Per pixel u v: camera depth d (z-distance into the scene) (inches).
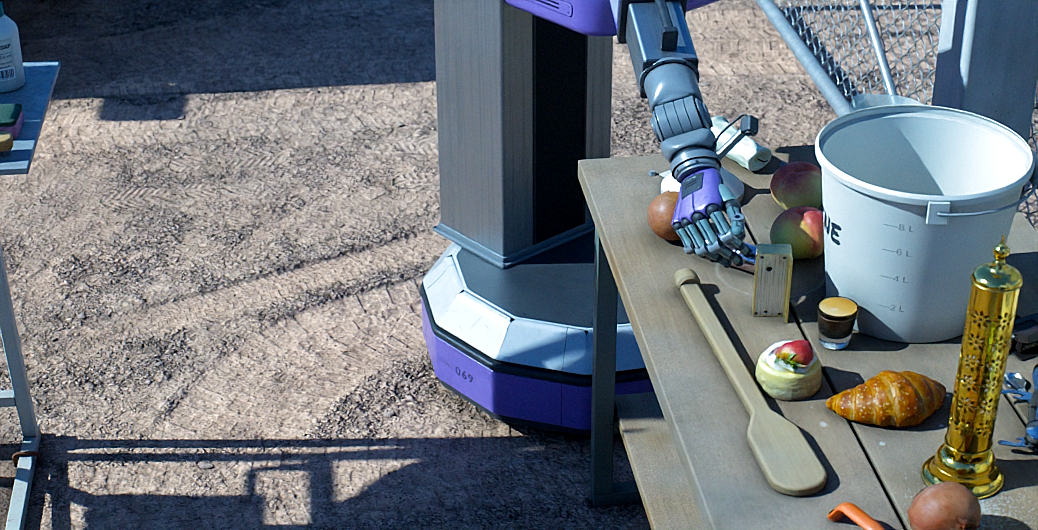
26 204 146.51
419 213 146.81
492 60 114.27
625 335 112.84
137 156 156.05
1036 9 120.00
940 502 66.01
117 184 150.63
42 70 99.19
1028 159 81.60
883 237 79.08
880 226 78.86
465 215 122.26
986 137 84.89
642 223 93.35
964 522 65.72
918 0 197.19
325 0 194.61
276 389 120.82
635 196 96.36
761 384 77.83
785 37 177.16
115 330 127.62
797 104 169.36
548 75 117.22
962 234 78.41
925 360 80.46
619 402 106.68
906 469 72.19
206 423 116.49
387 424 117.15
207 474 110.88
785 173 93.70
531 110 117.22
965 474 69.99
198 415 117.38
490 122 116.56
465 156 120.00
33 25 186.15
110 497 107.99
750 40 184.99
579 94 120.13
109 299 131.92
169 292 133.26
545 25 115.36
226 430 115.79
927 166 87.14
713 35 186.24
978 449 69.77
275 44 182.06
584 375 111.96
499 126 115.93
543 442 115.46
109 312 130.08
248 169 154.04
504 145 116.51
